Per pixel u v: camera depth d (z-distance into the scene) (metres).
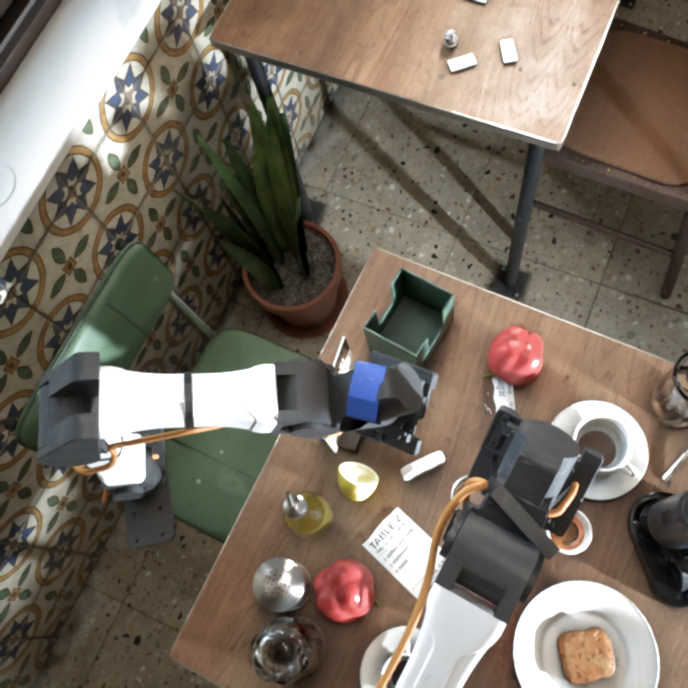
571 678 1.011
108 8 1.276
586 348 1.178
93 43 1.254
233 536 1.136
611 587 1.060
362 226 2.125
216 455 1.481
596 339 1.181
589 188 2.094
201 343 2.016
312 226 1.881
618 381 1.156
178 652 1.089
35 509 1.546
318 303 1.824
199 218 1.765
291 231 1.735
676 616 1.039
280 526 1.134
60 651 1.824
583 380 1.162
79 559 1.798
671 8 2.266
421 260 2.072
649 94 1.643
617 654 1.027
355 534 1.119
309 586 1.075
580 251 2.034
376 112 2.248
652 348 1.926
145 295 1.299
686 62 1.659
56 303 1.374
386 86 1.379
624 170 1.599
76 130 1.208
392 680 1.033
